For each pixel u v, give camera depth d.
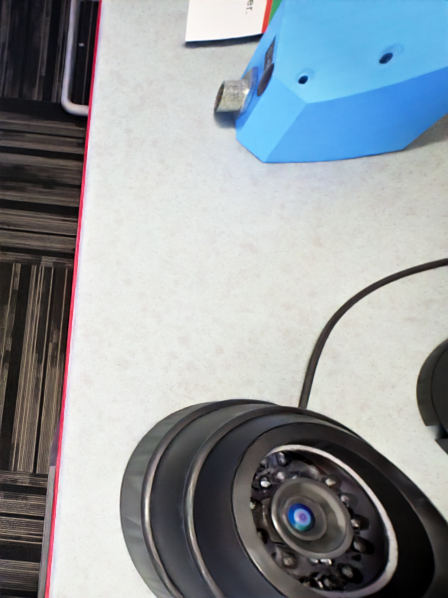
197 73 0.248
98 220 0.222
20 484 1.060
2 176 1.287
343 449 0.130
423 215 0.227
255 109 0.220
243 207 0.227
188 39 0.247
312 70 0.208
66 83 0.407
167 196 0.227
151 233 0.221
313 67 0.208
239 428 0.138
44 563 0.882
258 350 0.206
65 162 1.308
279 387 0.202
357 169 0.234
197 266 0.217
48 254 1.227
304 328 0.210
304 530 0.129
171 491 0.144
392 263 0.220
